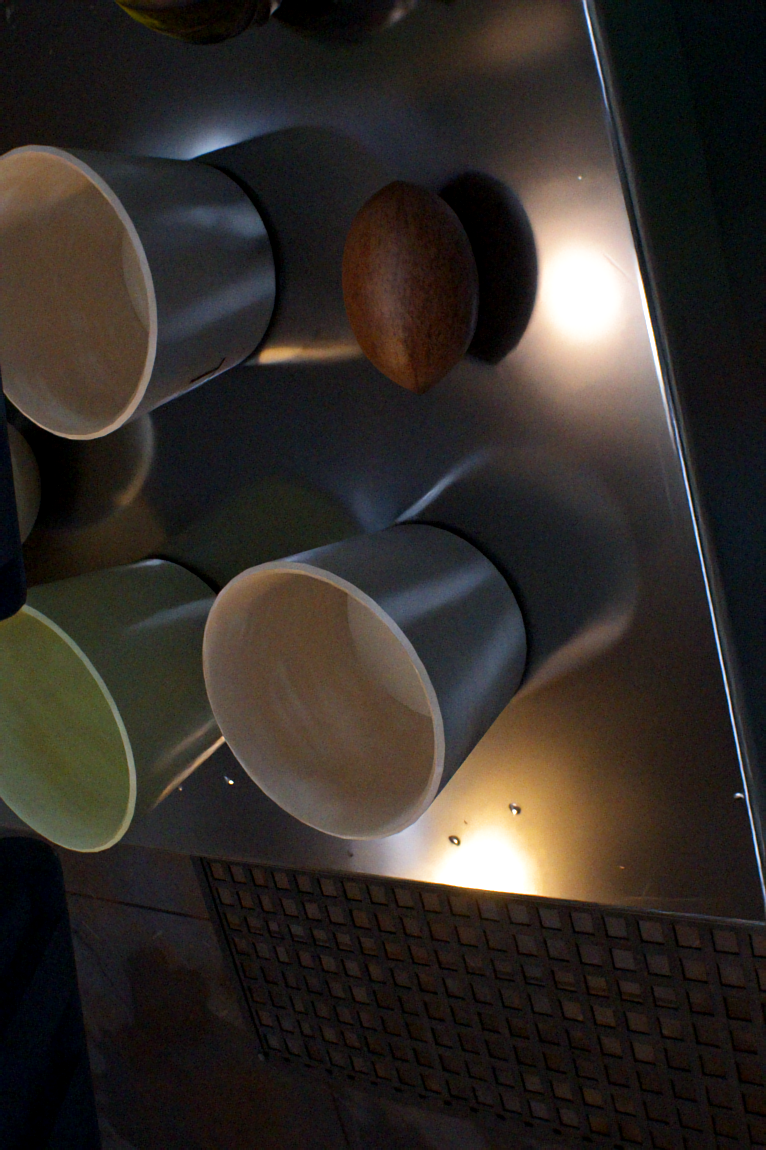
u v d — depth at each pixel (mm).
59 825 307
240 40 251
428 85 228
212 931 1855
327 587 272
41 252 270
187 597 303
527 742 268
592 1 205
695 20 267
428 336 221
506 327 236
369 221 219
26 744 321
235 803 338
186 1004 1974
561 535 244
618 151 211
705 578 229
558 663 255
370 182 243
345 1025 1727
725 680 233
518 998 1501
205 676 254
